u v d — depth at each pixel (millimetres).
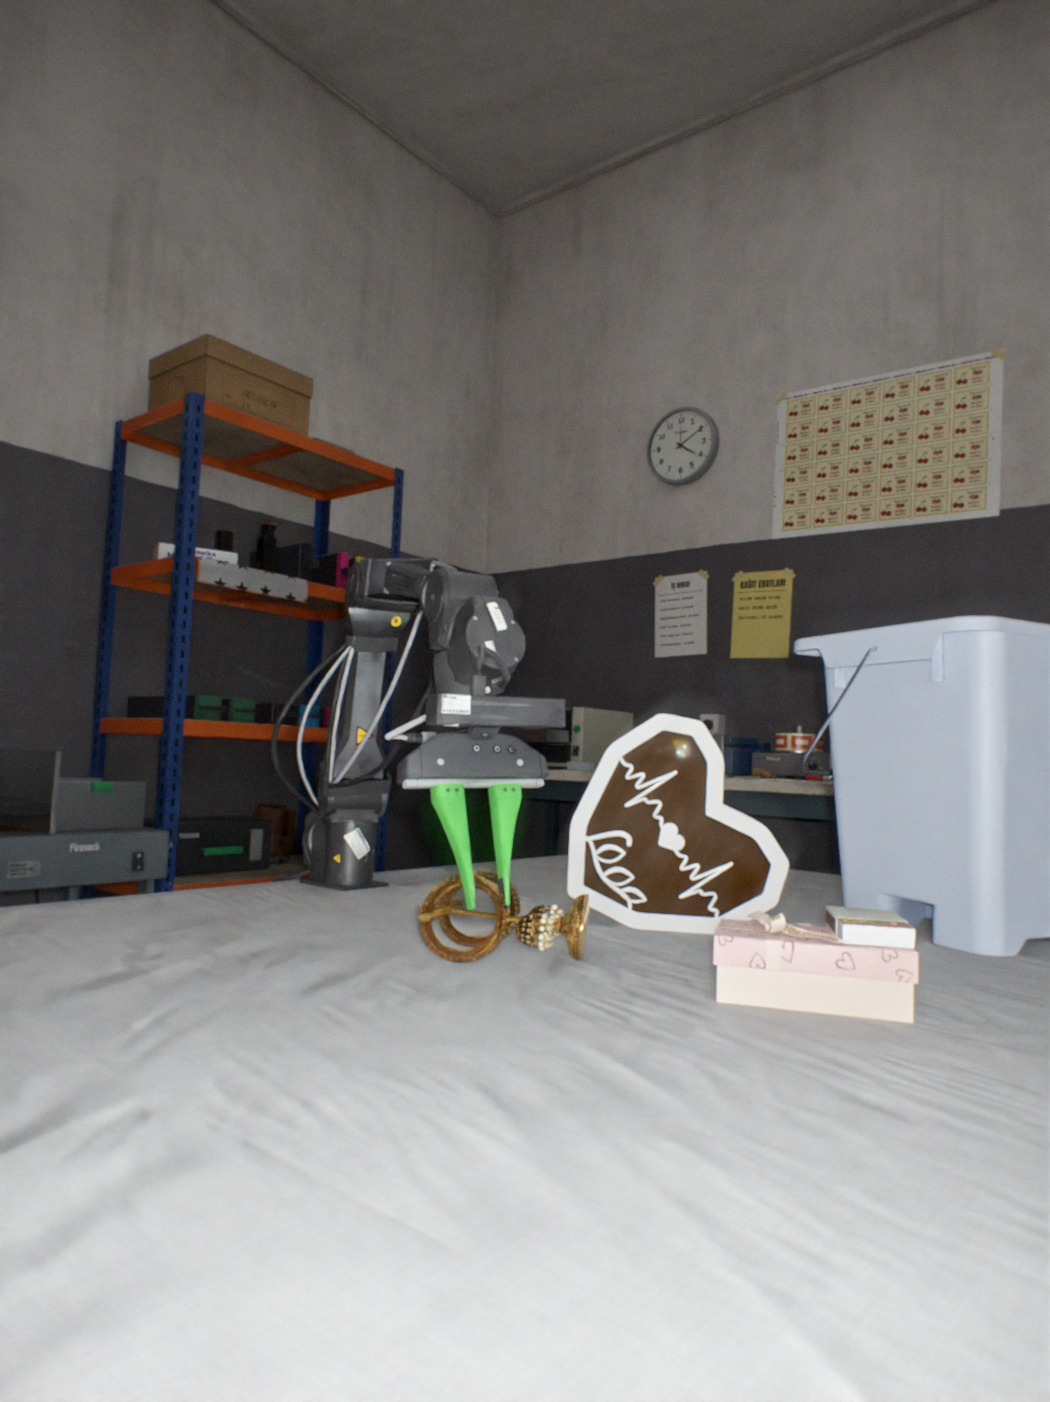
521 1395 258
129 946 806
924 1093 514
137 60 2707
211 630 2875
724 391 3265
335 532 3272
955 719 939
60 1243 326
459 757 831
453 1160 406
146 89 2728
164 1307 292
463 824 817
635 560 3443
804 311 3099
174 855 2318
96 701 2563
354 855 1197
